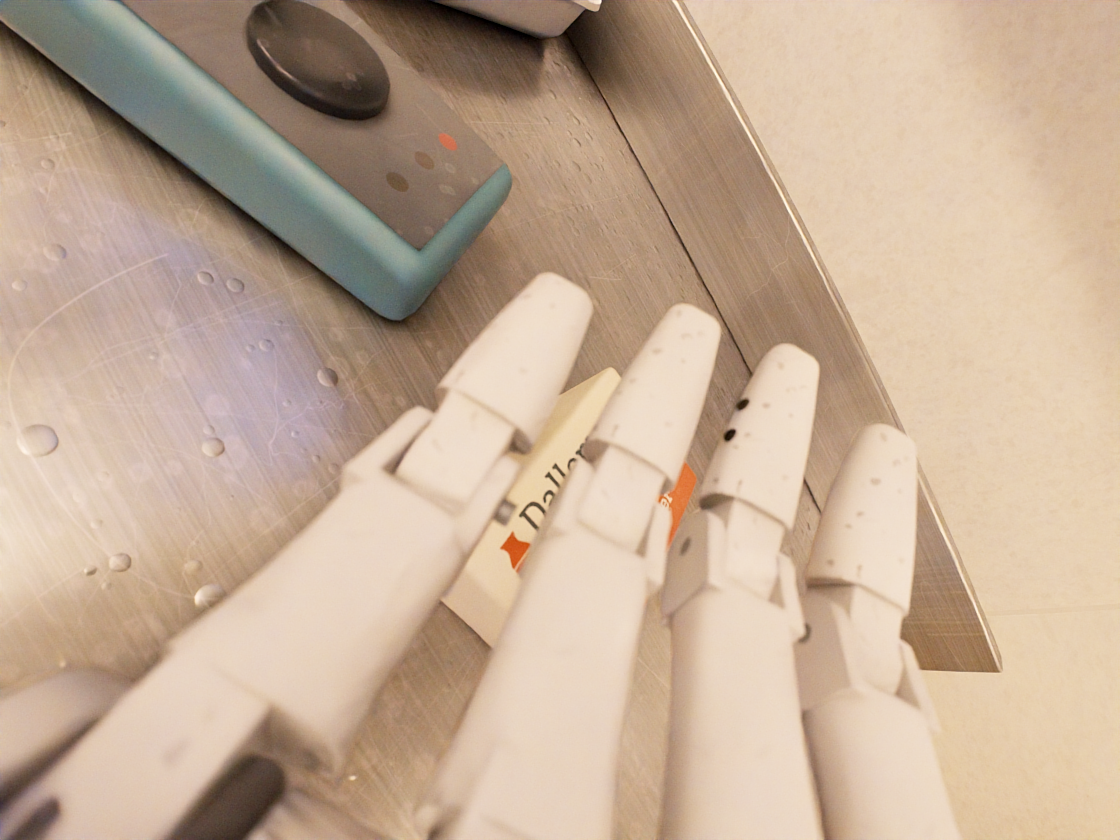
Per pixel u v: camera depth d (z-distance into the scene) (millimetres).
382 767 114
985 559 350
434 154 147
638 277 281
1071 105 227
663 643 197
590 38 320
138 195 116
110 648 88
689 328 66
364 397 143
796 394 69
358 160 126
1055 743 363
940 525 303
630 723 171
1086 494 291
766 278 313
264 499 116
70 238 103
